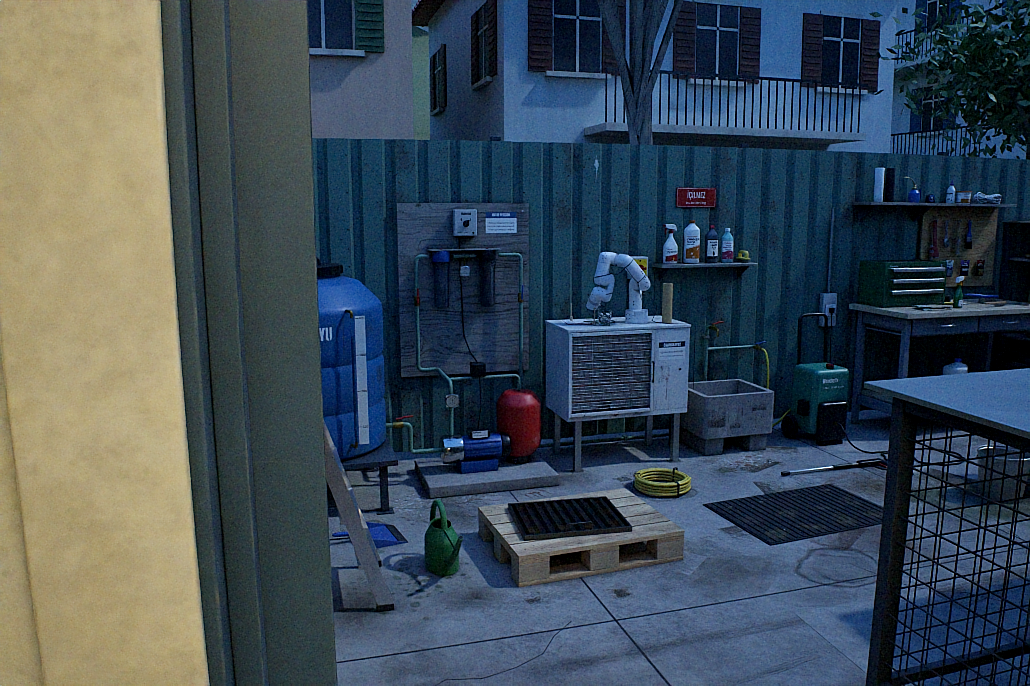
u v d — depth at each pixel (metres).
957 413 1.263
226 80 0.282
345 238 4.750
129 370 0.255
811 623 3.031
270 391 0.380
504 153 4.940
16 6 0.229
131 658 0.269
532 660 2.804
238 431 0.303
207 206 0.287
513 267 5.049
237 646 0.315
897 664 2.734
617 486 4.592
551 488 4.565
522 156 4.978
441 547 3.444
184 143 0.256
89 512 0.258
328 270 4.130
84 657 0.264
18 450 0.249
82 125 0.239
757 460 5.049
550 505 3.894
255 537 0.322
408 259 4.854
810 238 5.683
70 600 0.260
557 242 5.129
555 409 4.983
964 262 6.016
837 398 5.348
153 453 0.261
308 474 0.393
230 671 0.304
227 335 0.296
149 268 0.252
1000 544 3.714
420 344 4.959
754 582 3.384
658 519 3.723
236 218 0.305
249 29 0.351
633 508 3.863
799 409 5.380
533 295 5.139
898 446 1.429
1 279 0.240
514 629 3.017
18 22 0.230
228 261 0.292
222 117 0.283
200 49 0.278
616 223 5.222
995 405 1.287
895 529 1.454
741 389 5.524
